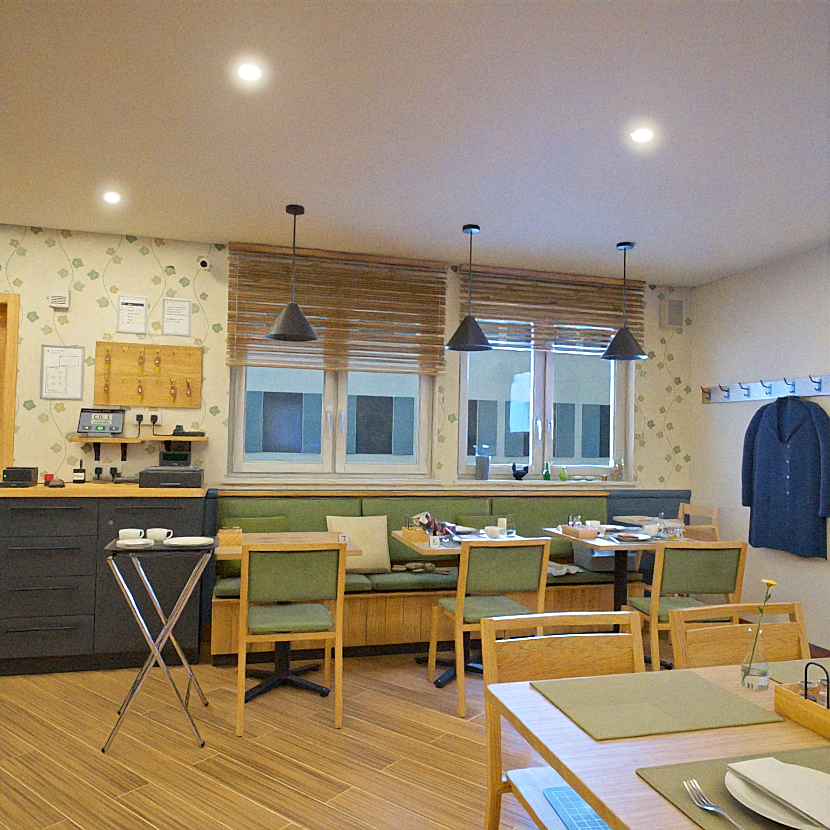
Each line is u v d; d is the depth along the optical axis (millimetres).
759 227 3767
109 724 3004
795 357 4258
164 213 3752
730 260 4446
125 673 3650
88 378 4101
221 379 4306
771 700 1460
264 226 3945
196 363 4251
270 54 2170
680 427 5192
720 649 1940
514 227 3863
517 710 1376
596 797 1048
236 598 3795
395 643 4024
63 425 4058
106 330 4134
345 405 4606
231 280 4285
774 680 1580
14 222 3971
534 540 3282
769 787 1024
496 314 4723
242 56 2185
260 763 2676
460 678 3191
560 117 2548
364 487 4532
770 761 1109
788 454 4161
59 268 4073
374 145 2826
